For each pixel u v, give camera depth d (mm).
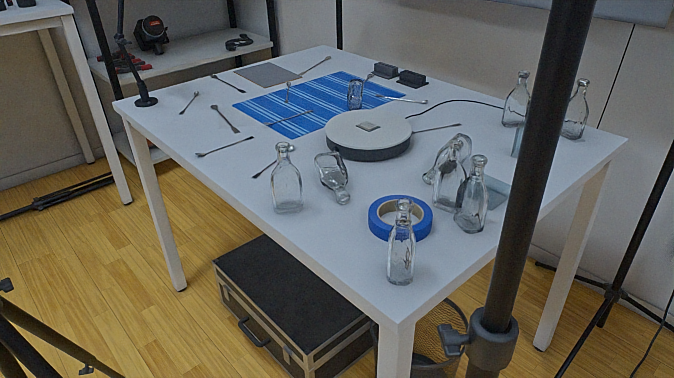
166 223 1554
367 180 942
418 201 833
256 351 1495
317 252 760
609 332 1529
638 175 1422
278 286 1459
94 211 2169
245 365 1452
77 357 944
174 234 2011
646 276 1526
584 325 1555
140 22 2281
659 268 1484
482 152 1030
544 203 862
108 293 1724
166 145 1096
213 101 1310
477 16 1621
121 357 1486
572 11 214
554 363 1435
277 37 2577
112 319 1619
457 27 1698
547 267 1722
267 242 1641
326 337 1290
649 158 1380
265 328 1413
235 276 1501
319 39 2312
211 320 1606
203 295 1706
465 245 767
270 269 1525
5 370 699
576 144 1052
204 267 1832
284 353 1335
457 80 1787
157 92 1378
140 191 2305
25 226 2082
